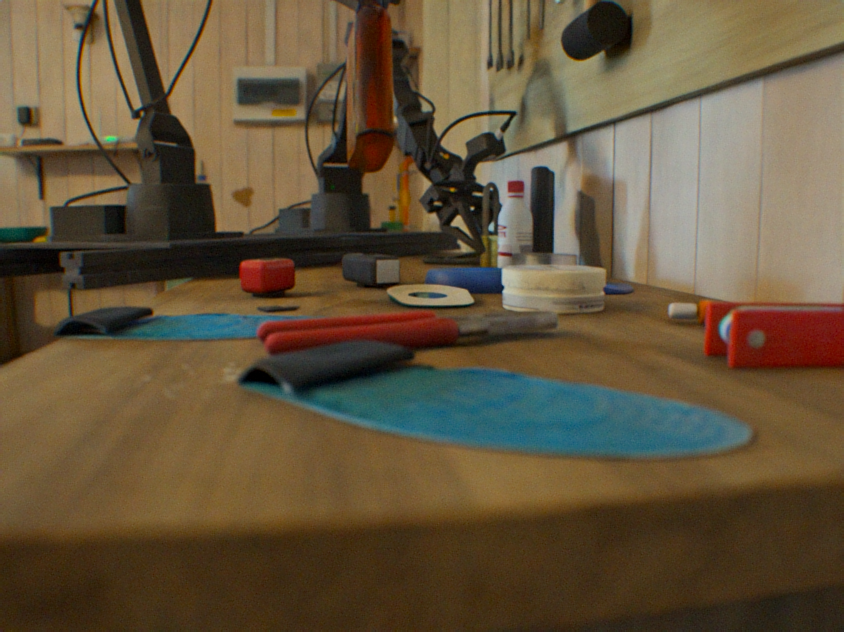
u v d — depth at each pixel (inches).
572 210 40.95
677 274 28.91
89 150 99.84
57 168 106.80
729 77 23.12
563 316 19.46
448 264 43.48
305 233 54.28
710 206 26.10
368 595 6.22
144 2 105.14
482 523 6.30
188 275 33.18
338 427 8.87
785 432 8.50
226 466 7.37
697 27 24.92
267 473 7.19
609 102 33.27
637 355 13.71
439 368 12.51
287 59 110.72
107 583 5.77
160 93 39.17
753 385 11.08
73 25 103.72
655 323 18.14
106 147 99.16
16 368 12.25
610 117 33.25
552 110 41.52
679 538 6.72
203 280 32.02
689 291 27.99
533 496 6.61
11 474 6.92
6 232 96.94
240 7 108.01
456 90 96.45
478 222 42.18
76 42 100.03
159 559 5.82
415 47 96.73
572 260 30.84
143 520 5.93
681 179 28.22
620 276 34.62
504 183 55.59
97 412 9.39
